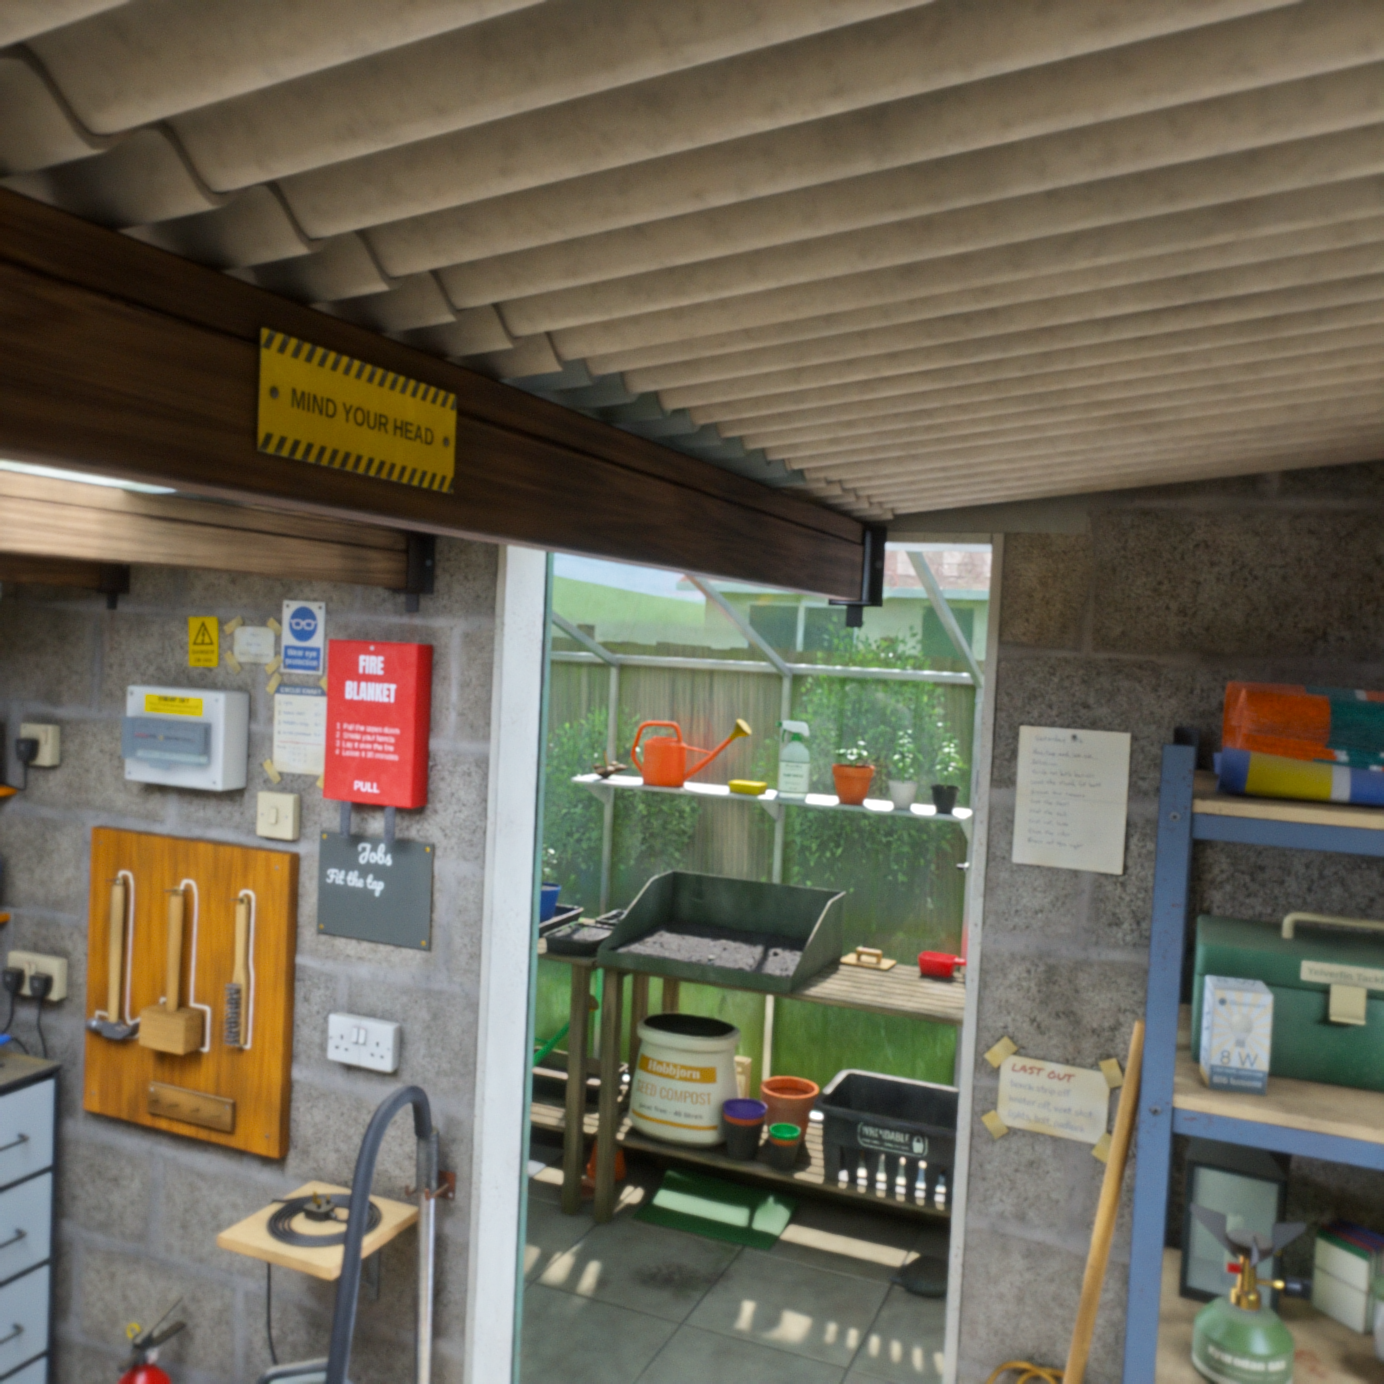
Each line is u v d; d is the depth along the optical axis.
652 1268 3.592
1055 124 0.610
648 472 1.231
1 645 2.777
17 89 0.543
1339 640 1.765
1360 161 0.683
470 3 0.480
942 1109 3.820
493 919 2.309
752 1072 4.266
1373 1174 1.761
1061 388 1.175
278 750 2.484
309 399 0.765
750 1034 4.266
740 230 0.740
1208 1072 1.472
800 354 1.032
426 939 2.354
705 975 3.677
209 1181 2.577
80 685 2.690
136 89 0.536
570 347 0.950
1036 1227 1.941
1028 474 1.682
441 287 0.813
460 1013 2.336
